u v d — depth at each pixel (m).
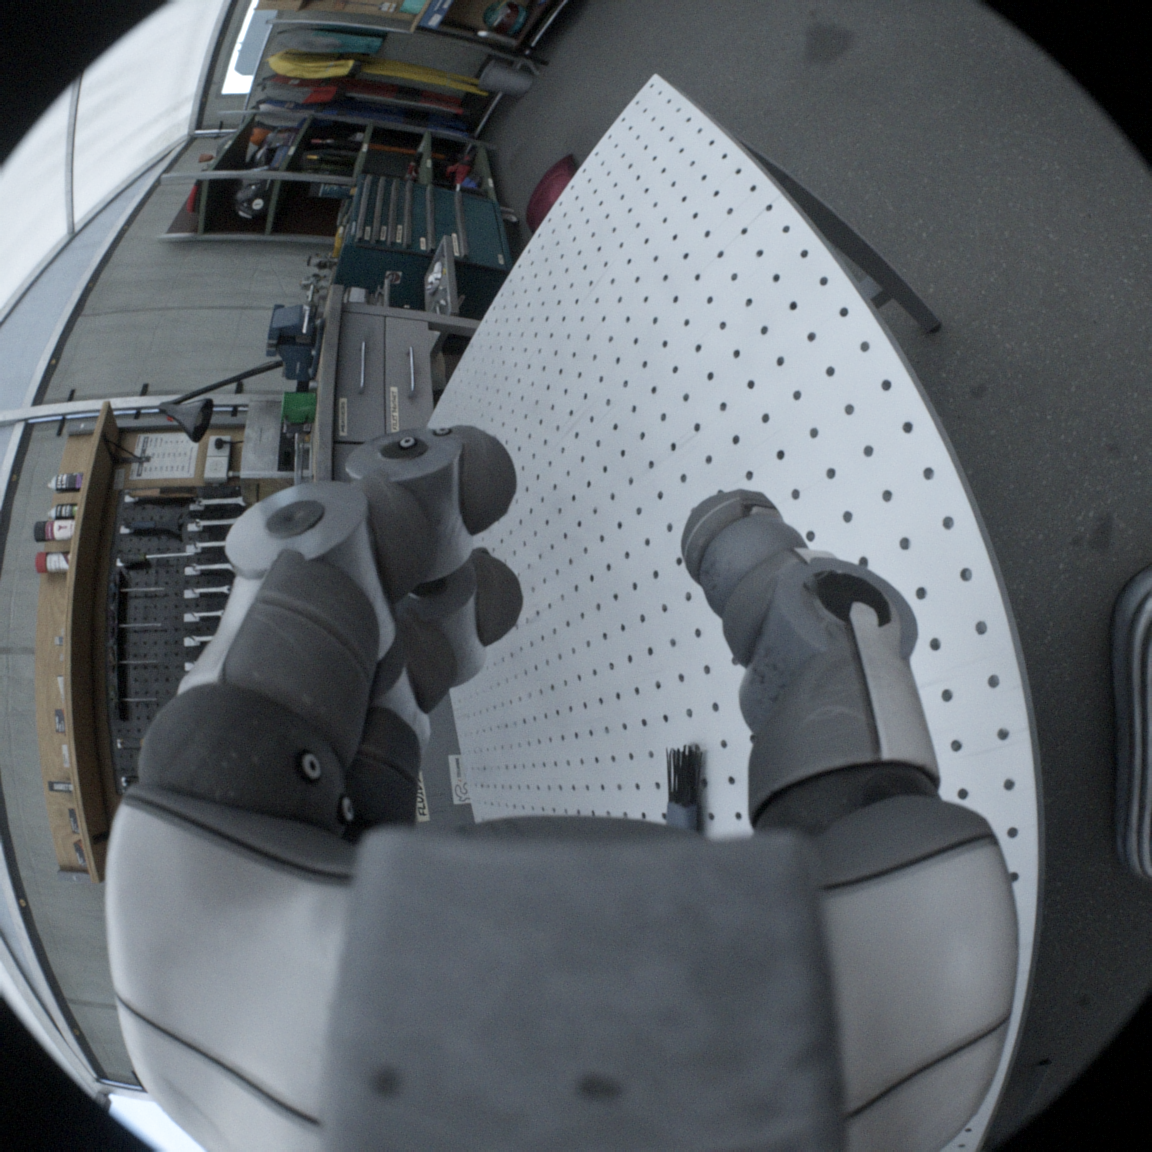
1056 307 0.481
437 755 0.966
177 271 1.602
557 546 0.488
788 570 0.082
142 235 1.506
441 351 2.251
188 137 1.734
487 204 1.964
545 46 1.902
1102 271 0.369
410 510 0.078
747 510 0.101
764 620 0.083
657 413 0.364
